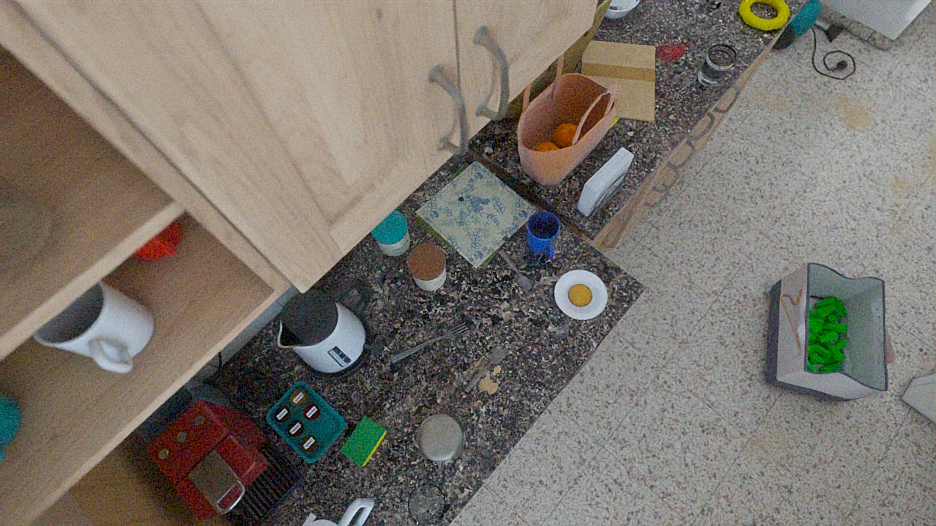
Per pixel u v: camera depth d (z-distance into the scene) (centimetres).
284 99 43.7
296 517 112.7
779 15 159.7
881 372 186.6
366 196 63.1
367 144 56.3
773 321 216.1
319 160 52.3
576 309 128.5
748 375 211.3
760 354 214.5
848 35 278.5
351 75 47.5
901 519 190.3
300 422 117.2
